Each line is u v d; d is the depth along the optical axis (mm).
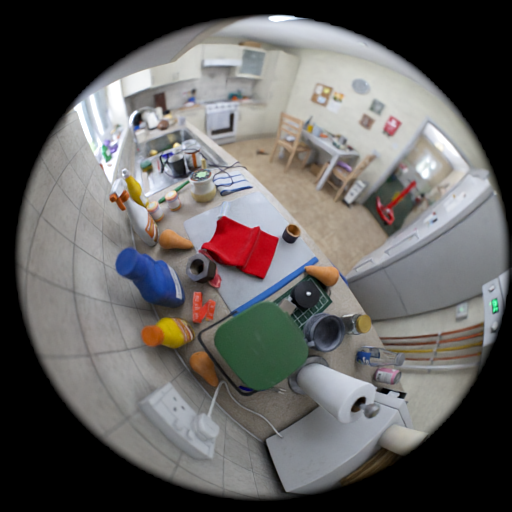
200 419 130
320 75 1012
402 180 3873
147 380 152
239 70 1033
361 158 1698
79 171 126
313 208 1916
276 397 321
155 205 434
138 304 295
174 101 1252
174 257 449
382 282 1000
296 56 791
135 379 128
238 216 552
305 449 139
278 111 2072
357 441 94
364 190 1854
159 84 697
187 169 637
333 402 171
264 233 525
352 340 426
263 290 457
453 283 402
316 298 435
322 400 200
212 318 395
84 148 121
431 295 589
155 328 198
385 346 798
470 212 199
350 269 1626
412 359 442
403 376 416
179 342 255
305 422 252
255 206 584
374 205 2351
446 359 209
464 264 307
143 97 816
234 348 241
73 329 67
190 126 911
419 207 1965
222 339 244
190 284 425
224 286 442
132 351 171
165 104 1167
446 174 1883
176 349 339
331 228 1827
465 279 305
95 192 215
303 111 1857
